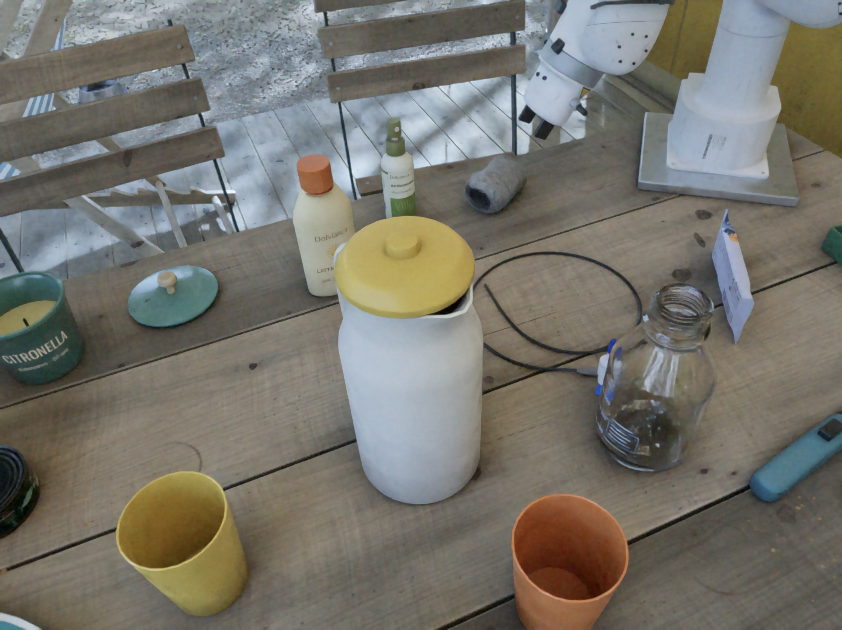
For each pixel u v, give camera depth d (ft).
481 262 2.604
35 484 1.915
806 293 2.396
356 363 1.515
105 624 1.660
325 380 2.204
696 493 1.845
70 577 1.753
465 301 1.406
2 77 3.368
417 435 1.611
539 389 2.135
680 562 1.707
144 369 2.277
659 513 1.807
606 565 1.527
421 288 1.343
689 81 2.996
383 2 4.212
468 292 1.414
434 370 1.476
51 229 7.152
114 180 3.825
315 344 2.325
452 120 8.475
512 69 4.632
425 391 1.497
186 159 3.940
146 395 2.193
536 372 2.197
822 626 1.579
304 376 2.221
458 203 2.899
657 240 2.652
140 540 1.576
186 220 7.157
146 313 2.435
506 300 2.442
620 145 3.183
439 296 1.355
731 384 2.114
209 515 1.700
